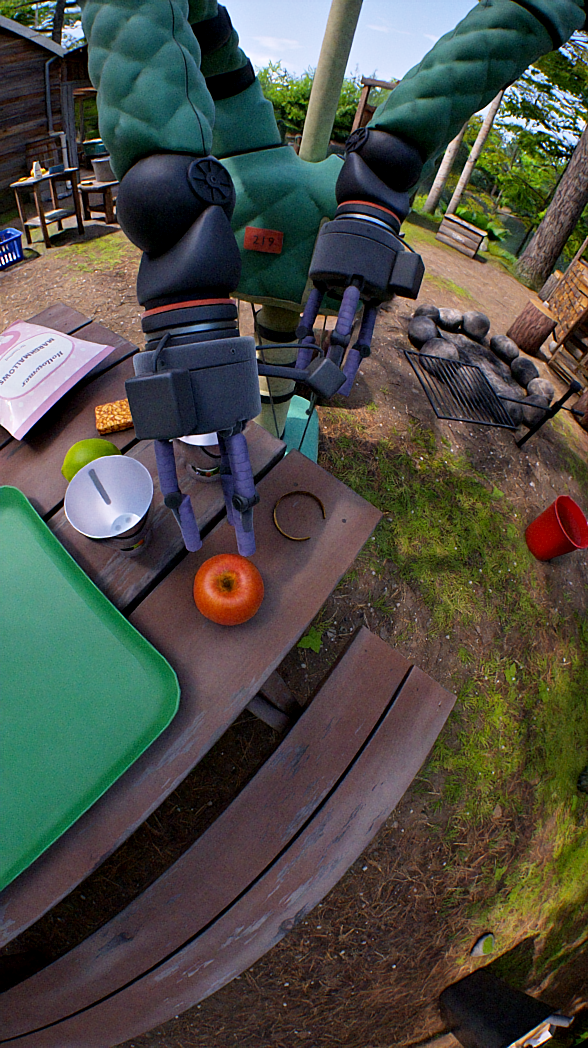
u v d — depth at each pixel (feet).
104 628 0.941
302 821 1.511
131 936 0.949
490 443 5.287
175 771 0.790
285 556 1.143
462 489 4.654
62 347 1.253
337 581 1.128
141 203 0.423
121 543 0.867
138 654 0.920
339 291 0.904
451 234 11.814
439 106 0.407
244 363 0.627
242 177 1.226
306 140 1.263
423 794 2.711
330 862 1.386
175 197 0.420
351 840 1.465
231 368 0.606
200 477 1.215
